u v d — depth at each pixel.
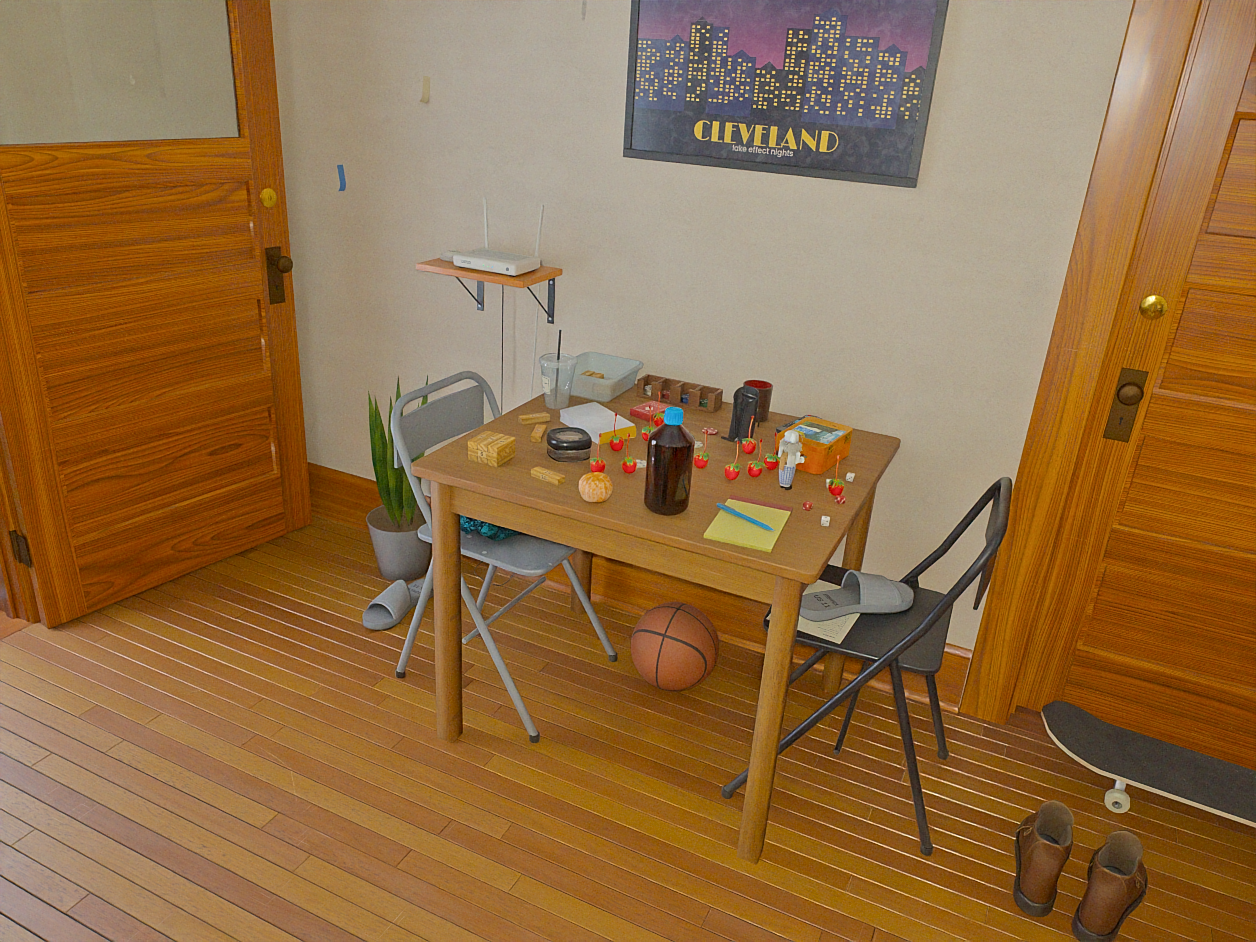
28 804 2.091
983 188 2.137
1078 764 2.411
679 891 1.973
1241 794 2.188
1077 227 2.082
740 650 2.792
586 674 2.644
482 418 2.607
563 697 2.543
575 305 2.701
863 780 2.312
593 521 1.886
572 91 2.487
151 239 2.618
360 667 2.618
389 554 2.984
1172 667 2.399
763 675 1.875
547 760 2.314
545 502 1.924
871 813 2.211
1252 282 2.041
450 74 2.627
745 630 2.801
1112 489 2.308
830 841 2.124
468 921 1.876
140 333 2.668
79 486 2.650
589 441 2.114
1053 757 2.430
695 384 2.511
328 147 2.892
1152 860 2.125
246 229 2.841
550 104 2.527
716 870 2.029
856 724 2.508
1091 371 2.150
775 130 2.279
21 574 2.651
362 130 2.817
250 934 1.821
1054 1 1.961
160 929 1.820
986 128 2.094
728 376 2.567
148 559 2.870
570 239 2.637
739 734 2.444
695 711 2.520
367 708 2.455
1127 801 2.232
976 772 2.361
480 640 2.765
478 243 2.773
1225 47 1.926
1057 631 2.487
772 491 2.031
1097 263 2.072
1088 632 2.467
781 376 2.501
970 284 2.218
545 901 1.931
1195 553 2.275
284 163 2.987
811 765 2.351
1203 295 2.101
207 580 2.982
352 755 2.292
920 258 2.248
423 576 3.078
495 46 2.540
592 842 2.082
